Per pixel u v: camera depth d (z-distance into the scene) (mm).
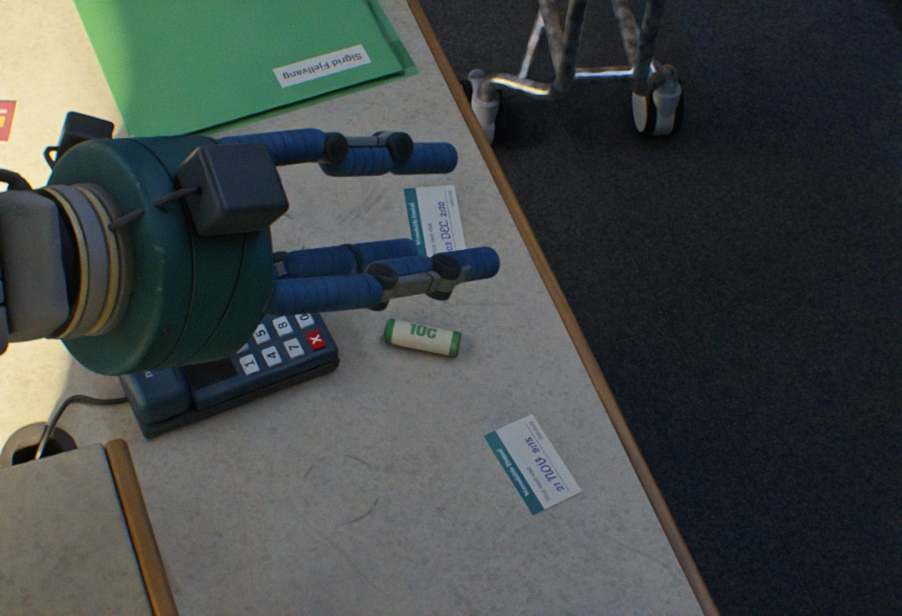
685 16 2829
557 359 1500
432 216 1585
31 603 965
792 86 2750
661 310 2456
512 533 1393
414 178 1613
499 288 1542
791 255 2536
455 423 1453
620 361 2396
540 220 2539
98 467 1023
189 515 1379
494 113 2530
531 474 1426
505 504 1409
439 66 1705
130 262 648
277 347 1445
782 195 2606
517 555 1381
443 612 1345
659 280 2488
